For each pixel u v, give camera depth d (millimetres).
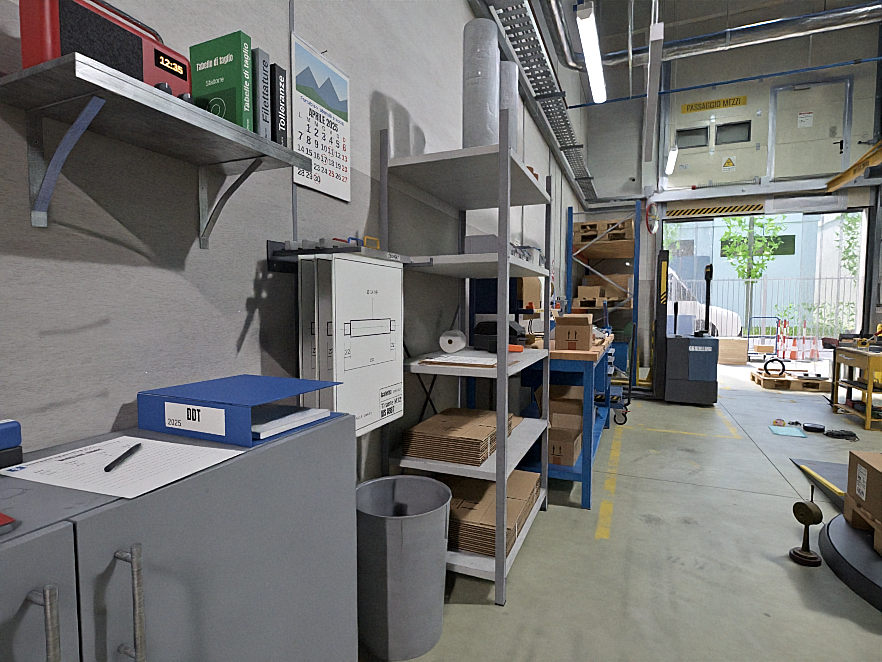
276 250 1355
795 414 4968
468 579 1950
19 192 795
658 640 1595
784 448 3770
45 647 529
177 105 772
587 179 7041
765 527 2416
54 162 787
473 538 1937
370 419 1508
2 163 773
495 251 1747
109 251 933
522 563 2073
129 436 911
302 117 1438
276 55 1342
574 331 2727
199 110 811
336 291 1320
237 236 1229
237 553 784
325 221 1571
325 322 1373
